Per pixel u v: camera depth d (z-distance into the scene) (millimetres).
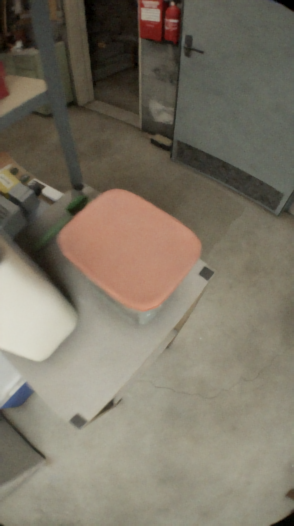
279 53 840
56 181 1946
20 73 1970
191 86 1362
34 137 2255
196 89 1362
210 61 1133
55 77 420
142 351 487
